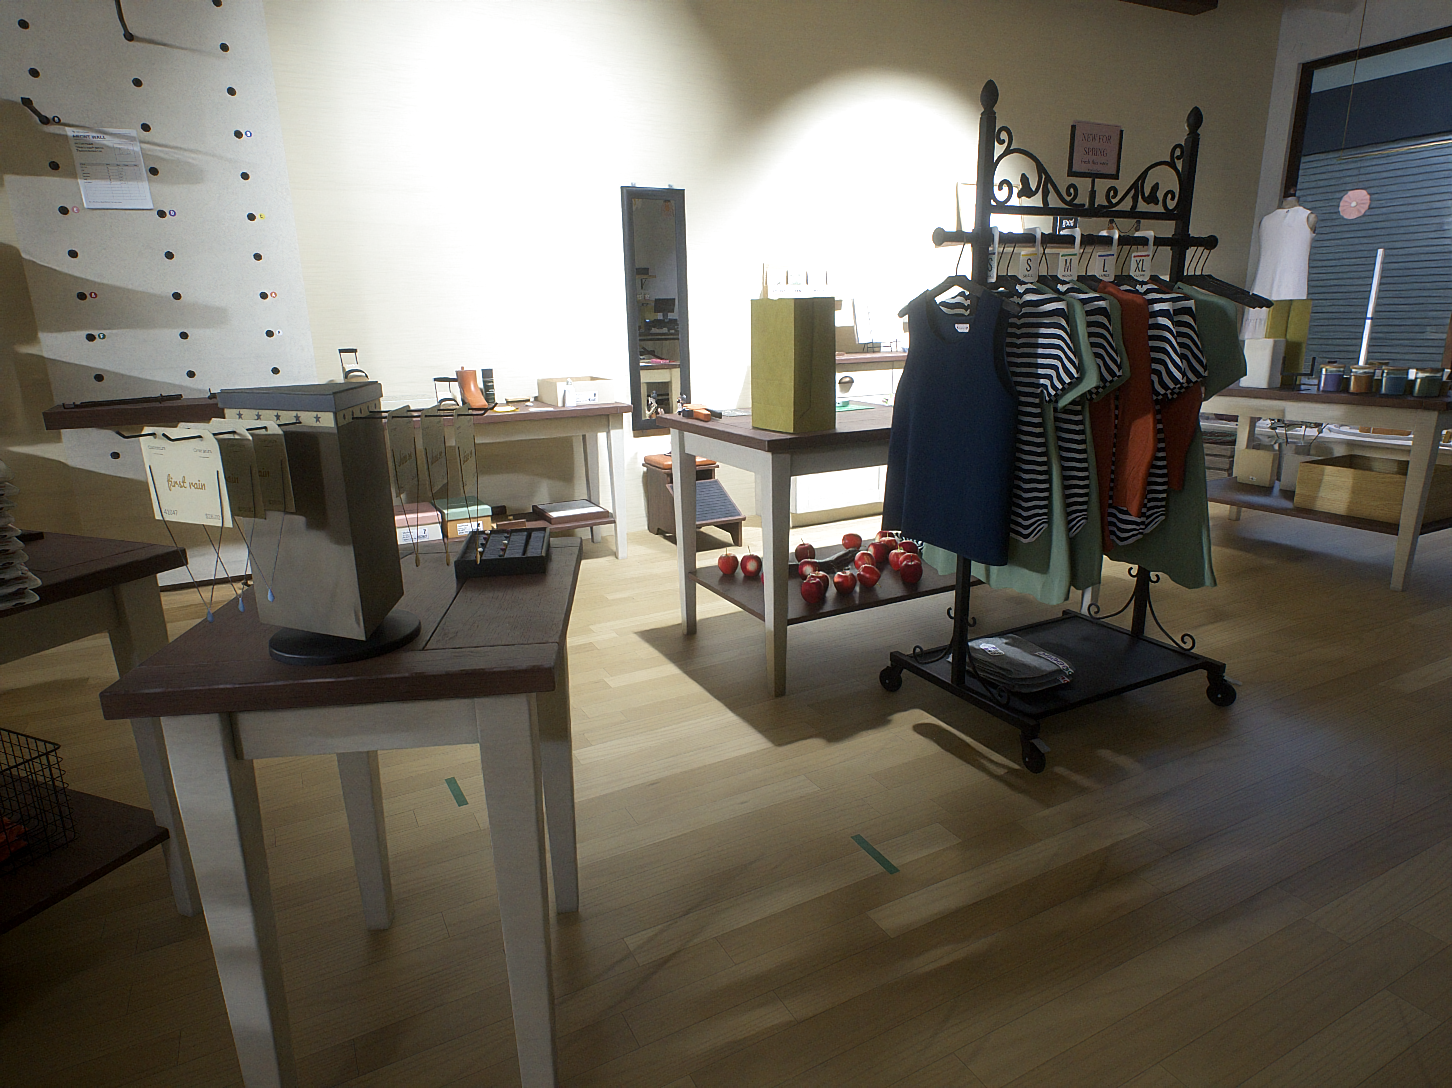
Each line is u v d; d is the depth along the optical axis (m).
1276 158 6.383
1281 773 2.163
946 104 5.059
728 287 4.658
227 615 1.216
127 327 3.405
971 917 1.672
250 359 3.621
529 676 1.019
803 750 2.319
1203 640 3.022
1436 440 3.321
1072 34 5.382
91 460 3.443
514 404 4.106
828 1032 1.414
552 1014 1.219
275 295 3.613
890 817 2.005
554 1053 1.232
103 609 1.527
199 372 3.547
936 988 1.500
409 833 1.984
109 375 3.411
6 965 1.611
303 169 3.633
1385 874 1.780
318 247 3.719
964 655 2.371
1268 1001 1.463
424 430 1.018
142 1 3.220
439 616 1.193
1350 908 1.682
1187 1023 1.420
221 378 3.587
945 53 4.981
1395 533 3.477
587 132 4.140
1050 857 1.849
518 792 1.096
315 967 1.582
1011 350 2.134
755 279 4.724
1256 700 2.560
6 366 3.324
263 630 1.154
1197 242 2.438
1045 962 1.555
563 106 4.063
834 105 4.721
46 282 3.262
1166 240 2.389
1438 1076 1.321
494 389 4.095
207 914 1.096
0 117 3.108
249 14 3.374
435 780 2.209
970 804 2.051
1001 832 1.940
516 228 4.081
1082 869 1.809
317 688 0.995
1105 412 2.262
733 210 4.576
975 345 2.051
